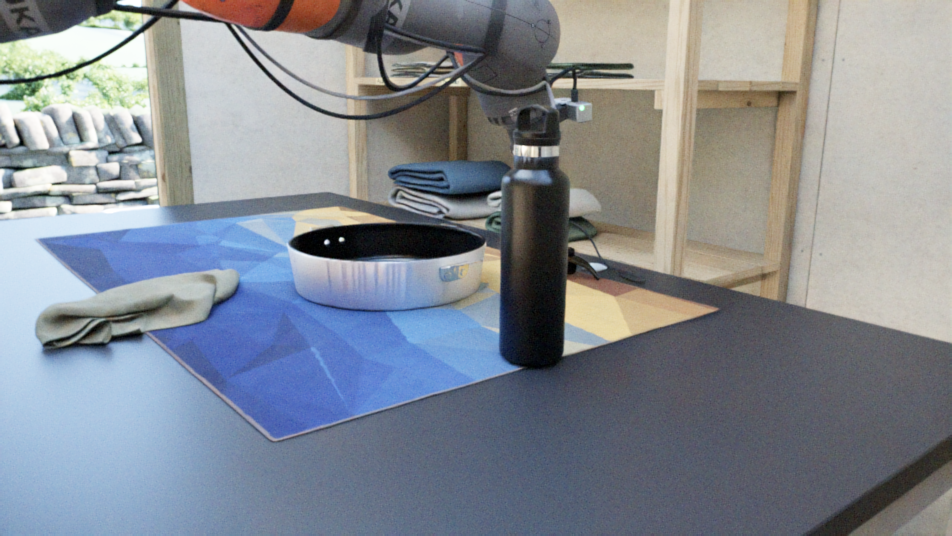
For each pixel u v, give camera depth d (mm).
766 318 1016
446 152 2459
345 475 603
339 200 1969
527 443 659
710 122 1712
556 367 834
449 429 684
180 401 737
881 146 1430
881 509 609
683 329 967
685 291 1143
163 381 786
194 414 709
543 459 631
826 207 1529
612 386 784
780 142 1540
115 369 817
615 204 1968
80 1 778
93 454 632
